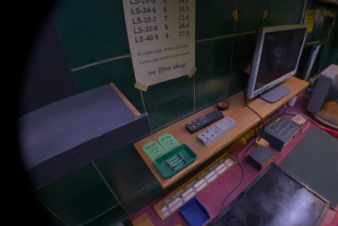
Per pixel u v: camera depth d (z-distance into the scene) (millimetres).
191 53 541
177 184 857
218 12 535
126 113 301
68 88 346
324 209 664
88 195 515
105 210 598
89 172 483
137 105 497
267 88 758
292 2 806
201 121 619
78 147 212
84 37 327
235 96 816
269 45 611
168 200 781
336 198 771
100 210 581
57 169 202
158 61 476
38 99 309
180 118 651
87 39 333
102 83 400
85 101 332
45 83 308
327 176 881
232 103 764
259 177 804
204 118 635
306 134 1166
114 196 599
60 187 432
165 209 745
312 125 1263
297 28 708
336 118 1242
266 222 640
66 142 237
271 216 659
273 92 832
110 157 514
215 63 639
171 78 534
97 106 318
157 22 420
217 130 582
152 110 543
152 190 743
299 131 1205
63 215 473
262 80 701
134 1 359
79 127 266
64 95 346
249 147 1019
